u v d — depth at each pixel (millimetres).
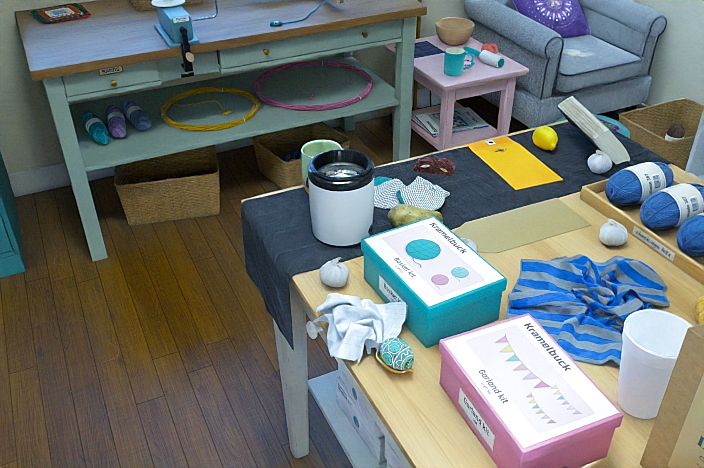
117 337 2266
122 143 2559
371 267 1203
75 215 2865
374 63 3422
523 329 1010
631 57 3082
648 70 3187
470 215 1409
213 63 2443
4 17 2631
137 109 2652
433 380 1046
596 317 1140
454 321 1100
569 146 1645
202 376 2120
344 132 3447
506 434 865
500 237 1343
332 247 1326
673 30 3155
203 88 2921
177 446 1908
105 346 2233
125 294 2445
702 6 2990
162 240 2710
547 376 934
